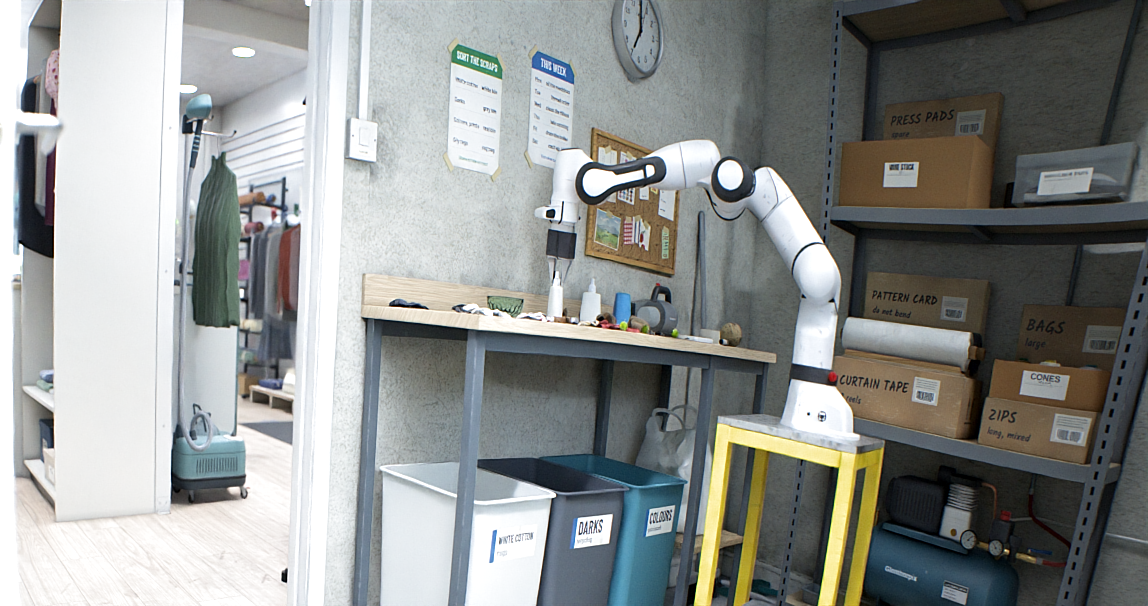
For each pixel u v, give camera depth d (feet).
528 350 5.917
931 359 7.108
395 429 7.270
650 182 6.385
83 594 8.816
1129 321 5.431
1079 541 5.833
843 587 9.236
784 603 8.771
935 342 7.020
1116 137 6.206
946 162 6.654
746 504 8.257
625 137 8.179
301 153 24.752
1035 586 7.078
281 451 17.797
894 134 7.758
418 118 6.727
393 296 6.896
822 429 5.860
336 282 6.583
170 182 11.300
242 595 9.119
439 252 7.135
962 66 7.255
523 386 8.033
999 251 7.152
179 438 12.899
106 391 11.462
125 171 10.919
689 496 7.644
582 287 8.232
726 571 10.885
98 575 9.438
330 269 6.529
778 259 9.720
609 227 8.245
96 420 11.471
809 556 9.676
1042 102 6.659
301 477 7.013
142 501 12.108
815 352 5.863
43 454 12.571
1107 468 5.641
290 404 24.868
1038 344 6.598
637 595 7.402
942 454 7.933
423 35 6.577
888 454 8.561
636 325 7.245
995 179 7.106
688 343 6.912
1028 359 6.692
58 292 10.793
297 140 24.920
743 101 9.319
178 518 12.048
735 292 9.918
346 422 6.973
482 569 6.135
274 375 27.554
